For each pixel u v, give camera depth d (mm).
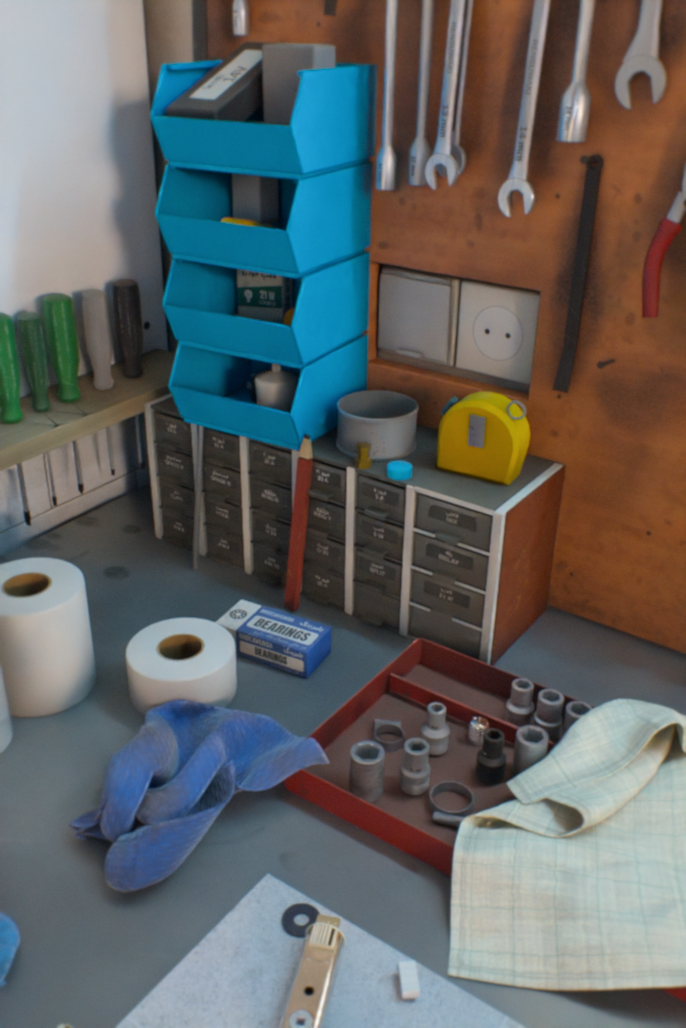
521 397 879
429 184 811
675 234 726
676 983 558
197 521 986
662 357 787
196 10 895
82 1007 569
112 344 1062
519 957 594
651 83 714
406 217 874
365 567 899
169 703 776
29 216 929
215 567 1011
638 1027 562
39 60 891
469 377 934
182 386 935
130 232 1038
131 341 1006
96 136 967
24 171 911
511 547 821
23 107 891
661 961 568
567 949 588
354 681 844
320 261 836
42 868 659
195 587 976
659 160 731
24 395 984
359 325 923
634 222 759
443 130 789
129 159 1009
